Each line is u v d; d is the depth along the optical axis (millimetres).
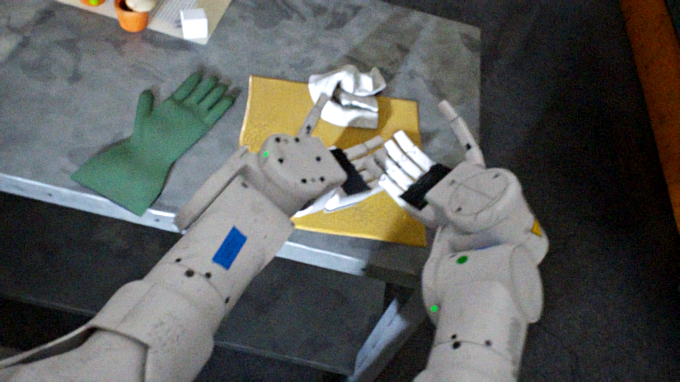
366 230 804
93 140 804
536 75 2507
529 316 507
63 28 921
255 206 517
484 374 427
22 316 1466
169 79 902
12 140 777
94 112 833
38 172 756
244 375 1490
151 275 447
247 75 942
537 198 2072
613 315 1835
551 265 1904
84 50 902
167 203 767
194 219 504
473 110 1003
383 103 965
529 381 1641
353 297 1389
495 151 2173
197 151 829
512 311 484
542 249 581
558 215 2043
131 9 934
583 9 2916
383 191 853
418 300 925
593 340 1765
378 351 1136
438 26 1130
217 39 979
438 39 1105
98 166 771
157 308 409
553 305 1812
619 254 1992
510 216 548
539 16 2794
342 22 1076
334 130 907
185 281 439
